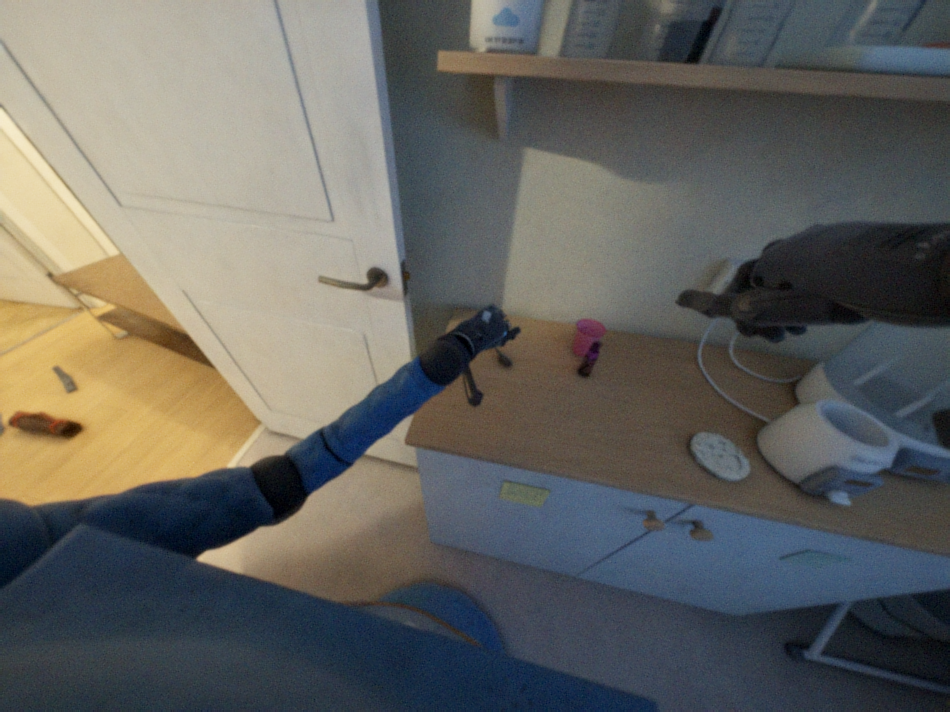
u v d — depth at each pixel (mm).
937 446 522
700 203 623
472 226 749
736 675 967
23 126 681
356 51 433
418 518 1259
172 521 265
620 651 996
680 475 550
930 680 977
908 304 151
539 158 624
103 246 2133
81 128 617
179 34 469
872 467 468
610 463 561
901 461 538
